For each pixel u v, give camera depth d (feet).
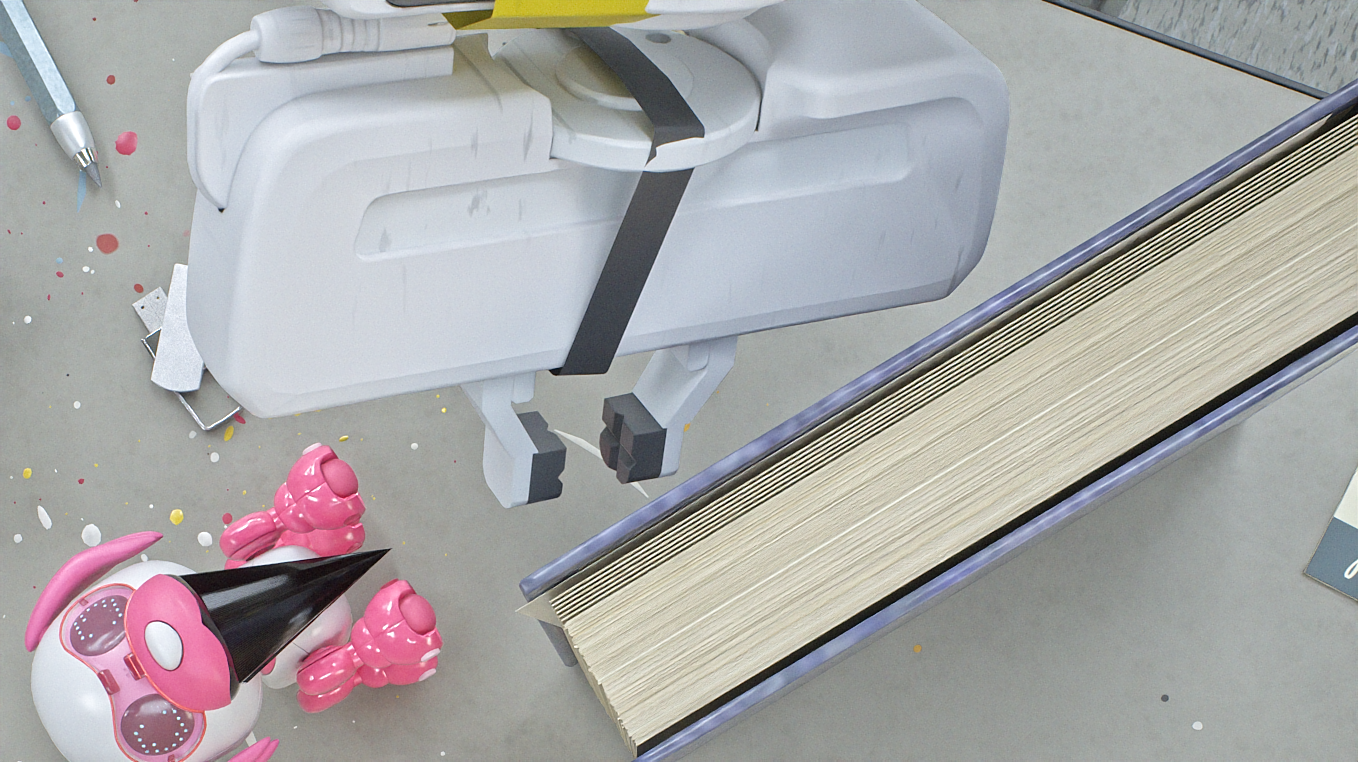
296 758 2.750
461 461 2.770
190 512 2.776
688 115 1.730
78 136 2.773
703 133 1.724
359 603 2.761
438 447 2.772
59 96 2.777
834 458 1.794
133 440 2.785
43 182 2.813
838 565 1.775
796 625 1.773
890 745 2.727
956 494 1.776
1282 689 2.716
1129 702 2.721
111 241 2.804
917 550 1.780
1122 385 1.777
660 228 1.776
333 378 1.765
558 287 1.806
